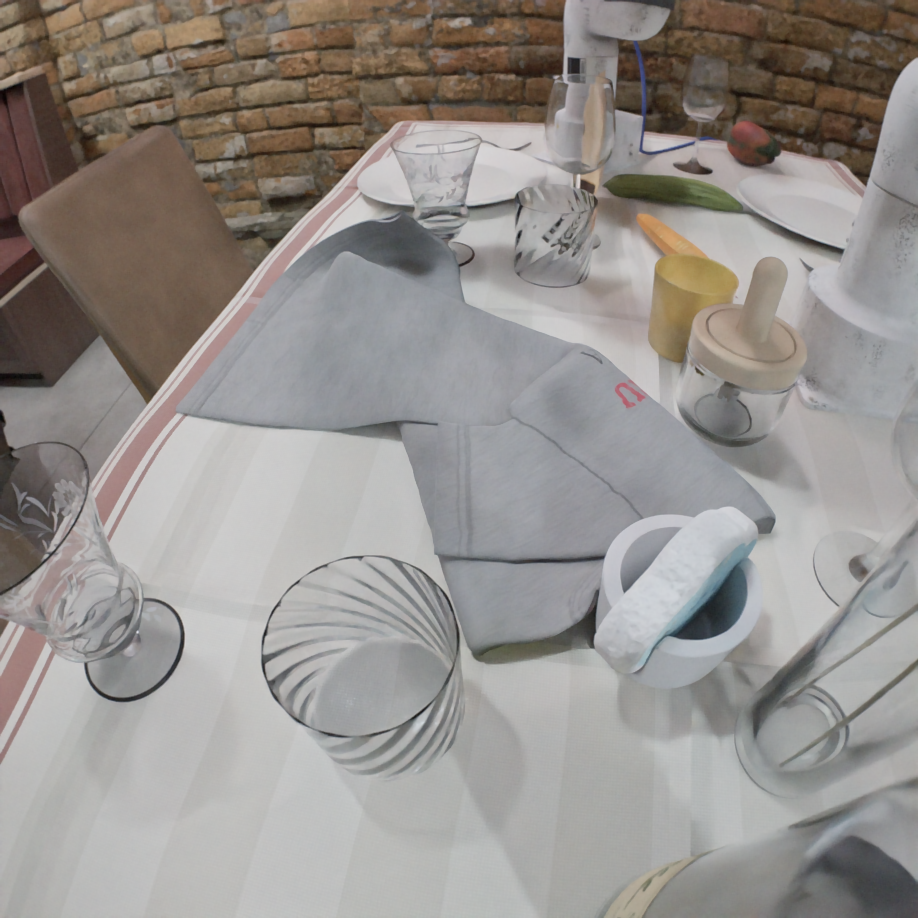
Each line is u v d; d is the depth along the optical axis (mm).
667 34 1205
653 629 226
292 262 603
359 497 374
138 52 1455
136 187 838
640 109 1370
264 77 1527
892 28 1013
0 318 1499
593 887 216
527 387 397
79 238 716
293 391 444
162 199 893
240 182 1821
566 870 222
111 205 785
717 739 258
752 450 391
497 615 296
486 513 341
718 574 241
